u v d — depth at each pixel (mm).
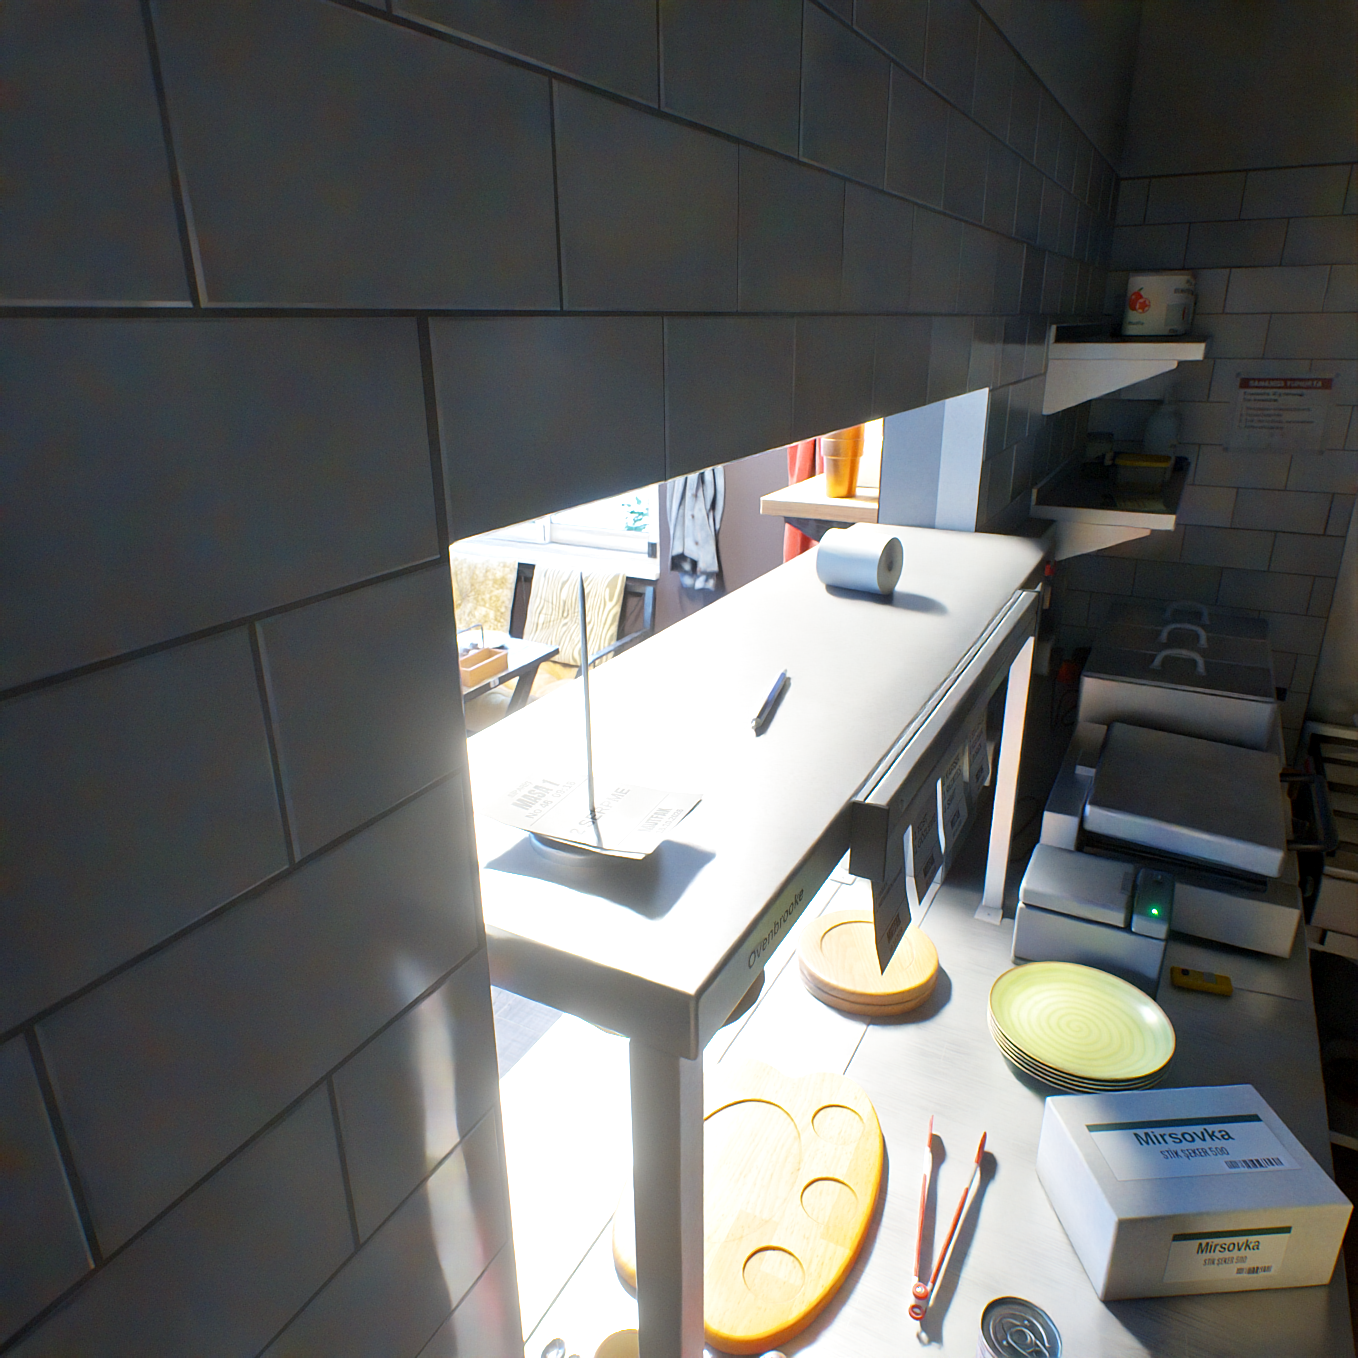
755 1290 956
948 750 787
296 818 374
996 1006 1298
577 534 4287
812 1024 1340
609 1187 1091
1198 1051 1284
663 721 775
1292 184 2177
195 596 321
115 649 299
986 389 1387
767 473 3648
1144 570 2571
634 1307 958
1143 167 2301
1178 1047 1291
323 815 386
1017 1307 853
